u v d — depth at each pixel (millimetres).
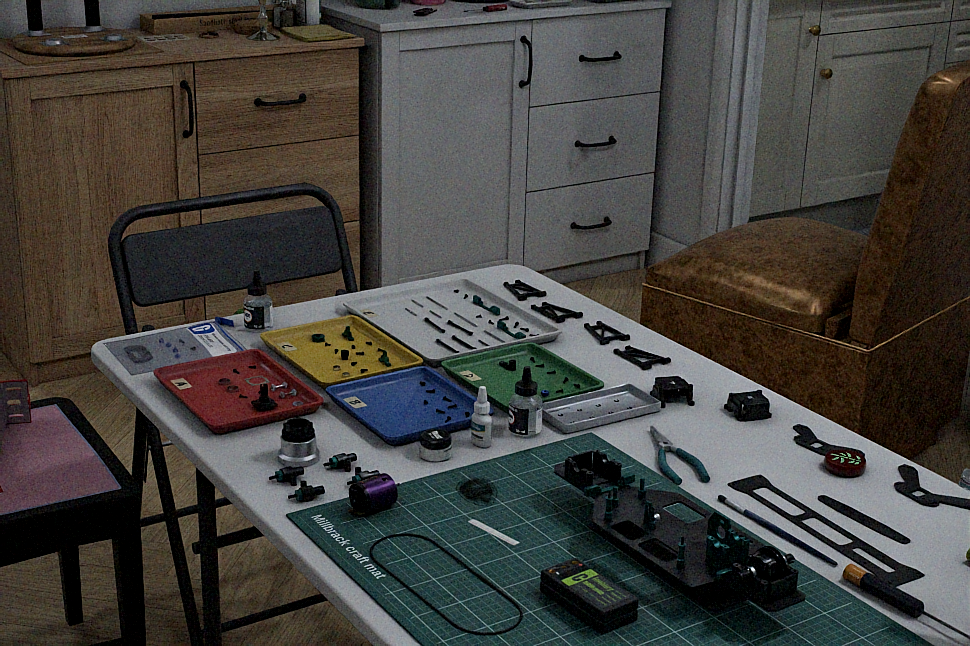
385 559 1517
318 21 3977
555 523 1597
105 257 3700
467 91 4099
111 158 3625
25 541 2207
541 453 1757
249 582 2868
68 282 3668
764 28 4255
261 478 1686
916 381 3253
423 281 2332
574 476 1609
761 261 3253
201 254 2513
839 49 4716
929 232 2979
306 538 1559
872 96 4873
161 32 3857
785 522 1618
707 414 1881
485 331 2118
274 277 2577
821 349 3097
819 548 1566
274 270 2578
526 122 4235
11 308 3749
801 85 4675
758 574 1397
